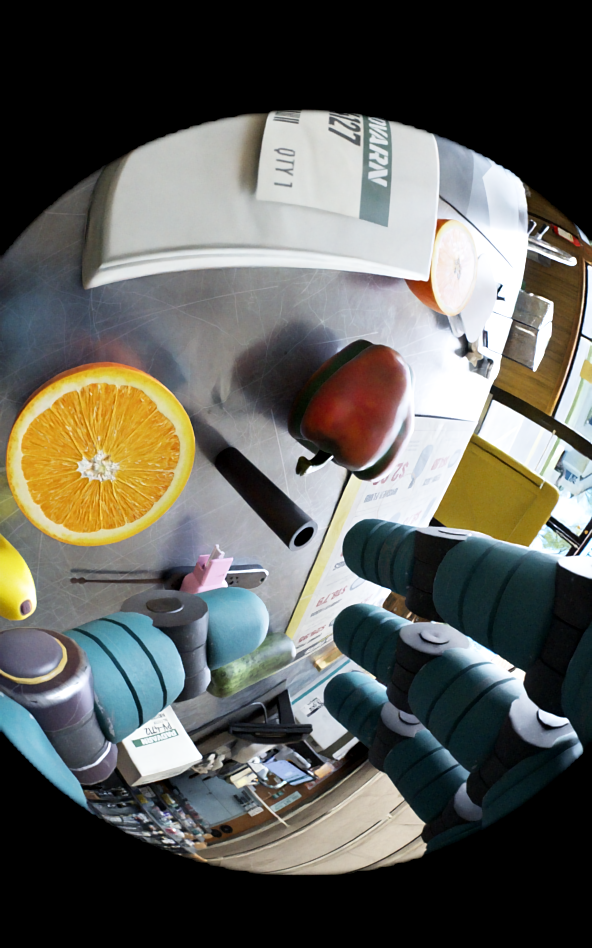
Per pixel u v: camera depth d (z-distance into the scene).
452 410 0.391
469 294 0.190
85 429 0.091
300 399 0.185
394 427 0.167
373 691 0.112
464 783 0.052
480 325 0.276
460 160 0.122
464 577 0.068
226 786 5.698
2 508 0.108
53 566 0.147
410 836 1.151
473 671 0.068
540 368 2.433
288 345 0.176
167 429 0.114
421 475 0.420
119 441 0.103
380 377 0.158
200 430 0.172
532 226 0.614
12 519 0.115
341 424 0.156
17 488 0.080
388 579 0.098
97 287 0.092
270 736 0.627
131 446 0.107
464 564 0.070
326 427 0.160
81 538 0.111
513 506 1.458
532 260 1.943
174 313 0.124
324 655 0.740
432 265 0.149
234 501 0.223
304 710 0.817
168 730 0.258
